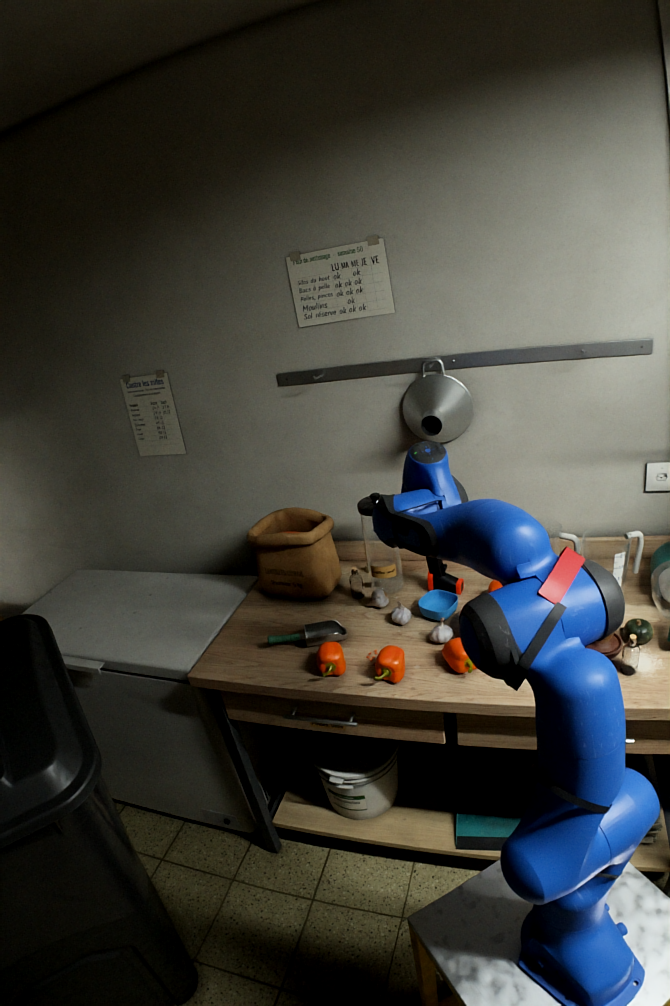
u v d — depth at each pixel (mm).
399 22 1202
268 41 1310
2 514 2441
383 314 1544
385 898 1570
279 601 1729
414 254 1448
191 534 2108
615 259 1291
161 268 1691
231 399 1811
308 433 1776
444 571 1585
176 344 1788
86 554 2355
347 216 1458
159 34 1249
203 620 1752
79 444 2103
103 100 1506
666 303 1292
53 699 998
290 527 1807
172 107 1461
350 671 1365
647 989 677
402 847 1601
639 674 1147
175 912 1615
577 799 588
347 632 1519
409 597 1623
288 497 1900
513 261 1376
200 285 1676
